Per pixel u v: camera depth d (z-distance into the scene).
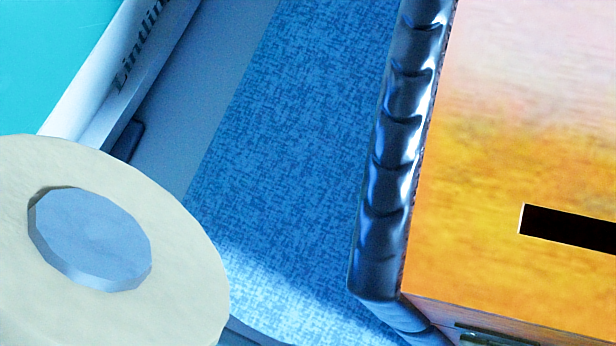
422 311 0.313
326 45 0.406
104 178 0.075
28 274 0.068
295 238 0.395
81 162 0.075
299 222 0.396
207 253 0.075
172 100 0.441
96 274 0.069
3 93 0.394
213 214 0.402
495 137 0.287
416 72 0.289
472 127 0.289
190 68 0.442
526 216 0.378
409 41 0.290
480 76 0.289
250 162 0.403
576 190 0.283
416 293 0.295
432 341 0.335
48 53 0.400
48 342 0.065
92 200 0.072
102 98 0.428
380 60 0.401
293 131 0.402
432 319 0.320
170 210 0.076
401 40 0.291
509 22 0.289
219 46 0.441
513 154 0.286
